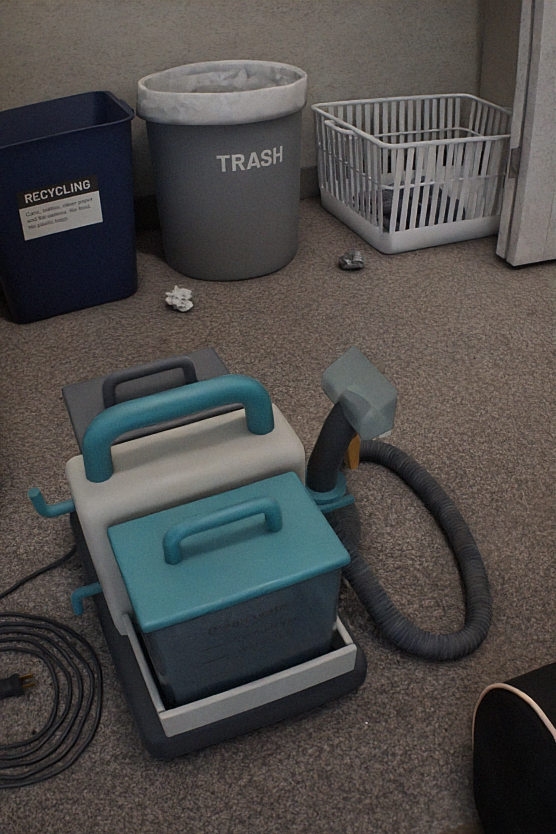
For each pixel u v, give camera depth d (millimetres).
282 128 1272
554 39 1136
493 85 1719
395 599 841
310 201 1768
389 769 668
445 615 818
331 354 1239
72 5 1268
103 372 1216
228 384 627
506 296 1389
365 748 689
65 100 1347
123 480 631
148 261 1532
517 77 1234
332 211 1685
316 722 717
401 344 1259
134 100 1463
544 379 1172
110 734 705
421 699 732
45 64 1328
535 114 1233
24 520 953
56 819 622
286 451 663
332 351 1246
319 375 1193
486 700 584
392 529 929
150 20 1357
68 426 1107
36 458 1051
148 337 1296
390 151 1803
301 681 656
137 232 1655
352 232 1619
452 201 1489
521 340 1265
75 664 771
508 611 816
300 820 627
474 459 1026
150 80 1338
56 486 1004
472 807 624
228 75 1437
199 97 1175
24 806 630
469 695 731
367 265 1491
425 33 1613
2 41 1256
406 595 845
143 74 1432
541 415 1099
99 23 1318
